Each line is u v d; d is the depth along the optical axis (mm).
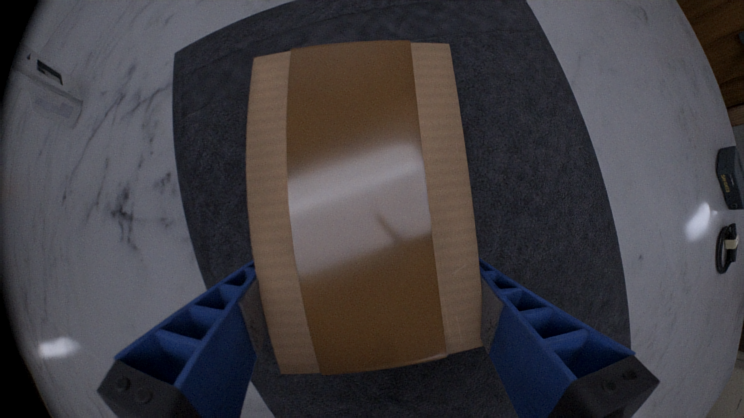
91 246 94
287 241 84
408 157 94
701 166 255
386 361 87
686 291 231
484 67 176
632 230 205
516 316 76
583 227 186
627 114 215
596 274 187
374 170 91
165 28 120
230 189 133
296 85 86
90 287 88
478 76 174
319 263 85
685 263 230
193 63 127
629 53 228
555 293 177
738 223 299
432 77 100
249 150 83
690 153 247
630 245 203
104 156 103
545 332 82
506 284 100
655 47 249
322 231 86
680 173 235
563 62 199
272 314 81
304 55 88
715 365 276
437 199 97
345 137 90
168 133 124
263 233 82
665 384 221
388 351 88
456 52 172
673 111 242
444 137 99
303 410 131
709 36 679
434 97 100
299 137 86
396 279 91
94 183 98
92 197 97
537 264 175
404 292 91
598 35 217
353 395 140
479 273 99
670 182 227
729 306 284
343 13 155
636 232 206
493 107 175
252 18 139
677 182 232
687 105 257
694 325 239
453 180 99
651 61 240
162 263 119
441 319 93
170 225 123
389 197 92
